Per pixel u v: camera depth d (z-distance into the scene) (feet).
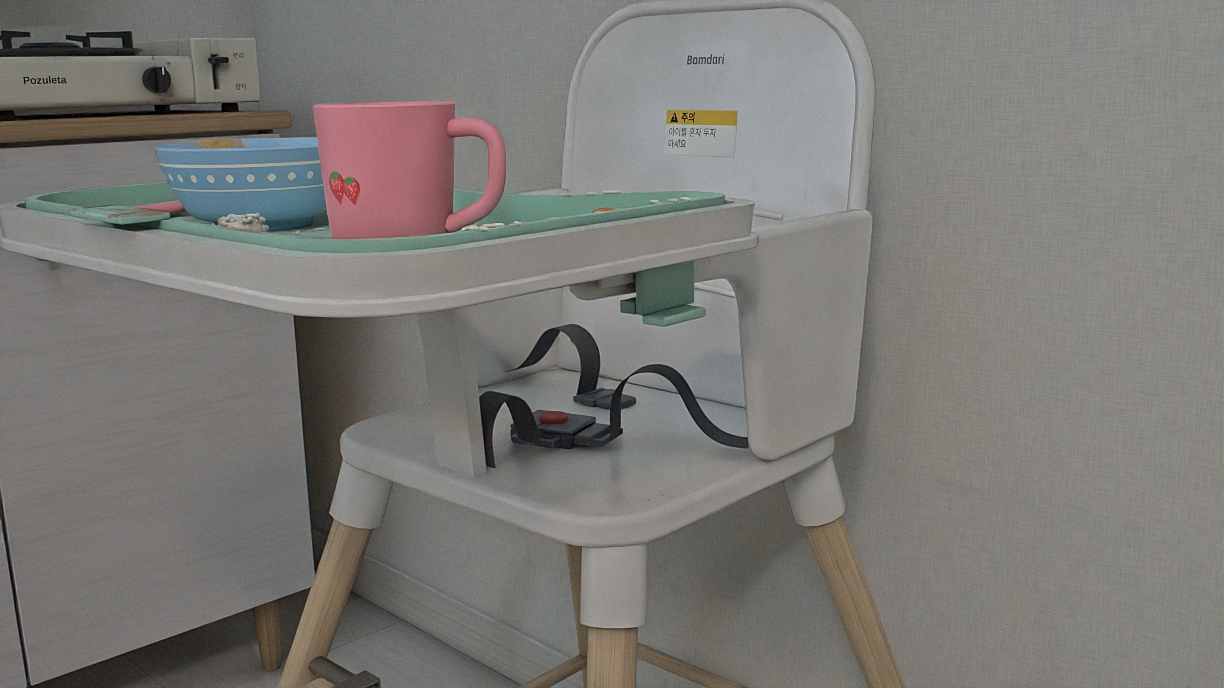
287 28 5.760
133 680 5.315
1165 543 3.043
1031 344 3.222
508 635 5.250
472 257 1.651
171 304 4.593
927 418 3.506
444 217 1.853
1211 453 2.918
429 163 1.799
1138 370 3.017
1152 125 2.883
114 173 4.350
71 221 2.053
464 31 4.766
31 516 4.319
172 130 4.454
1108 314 3.049
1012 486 3.339
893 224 3.473
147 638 4.732
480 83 4.750
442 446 2.641
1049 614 3.323
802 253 2.604
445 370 2.558
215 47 4.703
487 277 1.684
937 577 3.578
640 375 3.322
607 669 2.345
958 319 3.372
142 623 4.707
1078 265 3.085
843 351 2.808
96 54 4.492
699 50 3.118
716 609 4.298
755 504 4.068
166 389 4.632
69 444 4.383
